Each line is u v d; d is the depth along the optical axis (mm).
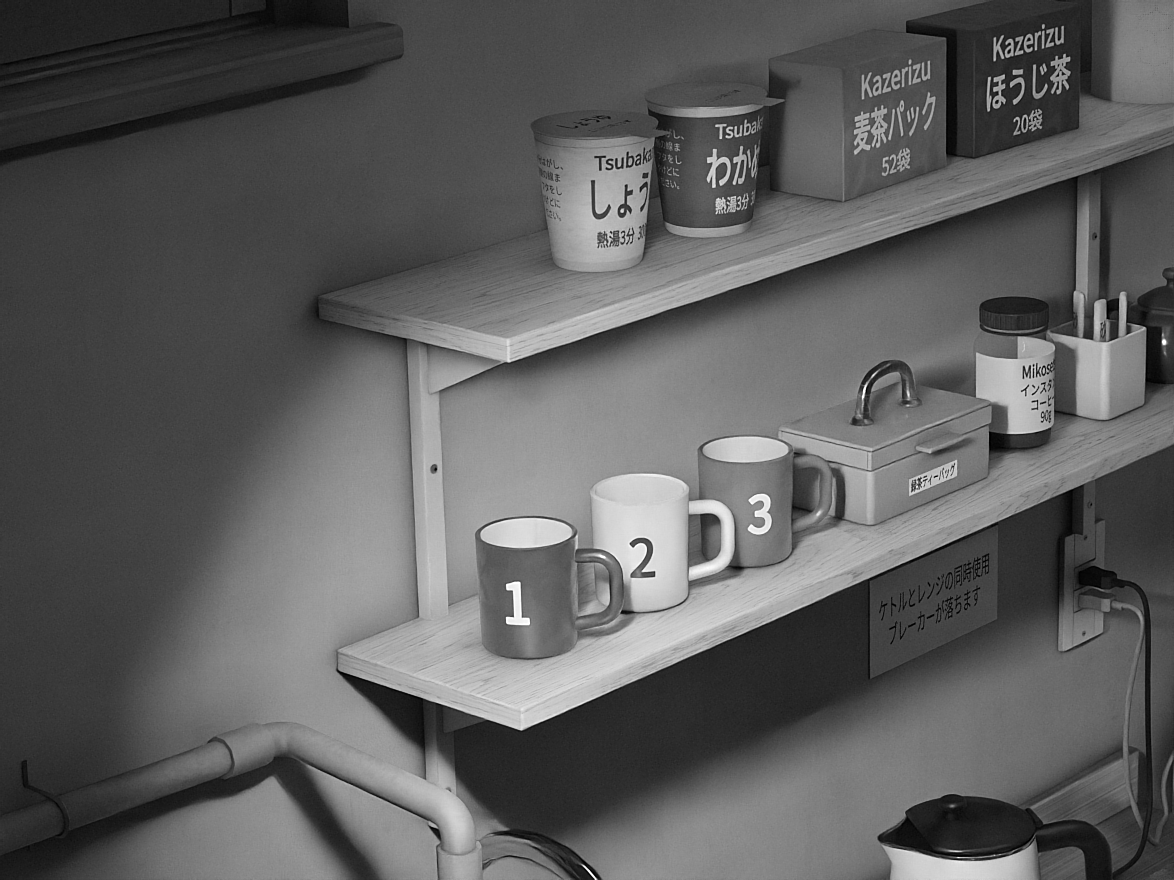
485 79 2650
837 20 2964
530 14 2675
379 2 2550
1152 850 3436
